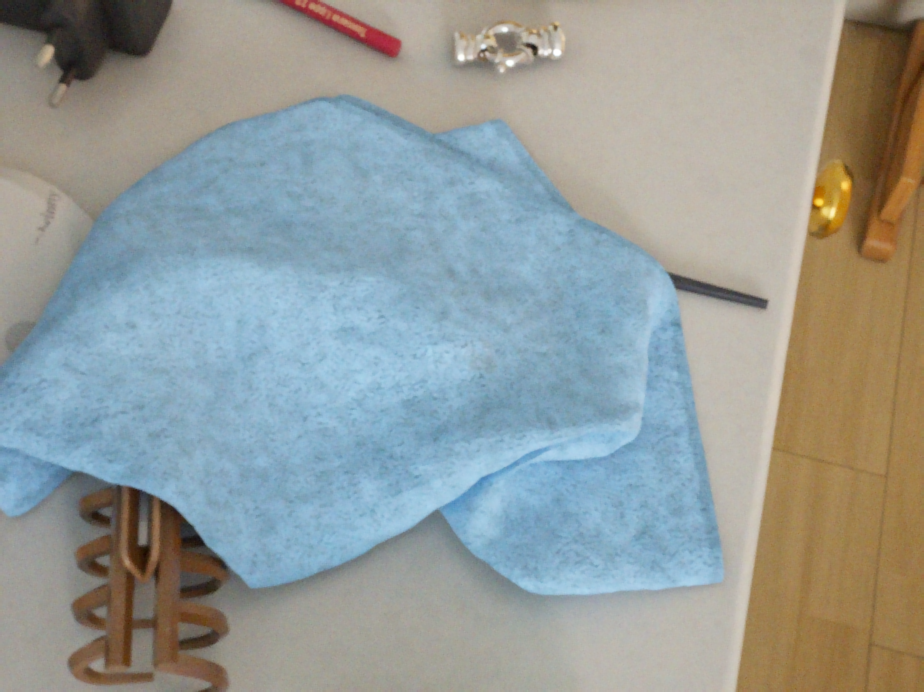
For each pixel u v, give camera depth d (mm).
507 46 511
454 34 498
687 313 455
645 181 482
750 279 463
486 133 478
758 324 454
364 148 460
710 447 430
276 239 426
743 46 517
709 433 433
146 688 384
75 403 378
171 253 407
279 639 392
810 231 578
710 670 394
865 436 1294
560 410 404
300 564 392
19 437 374
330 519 394
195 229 422
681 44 516
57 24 460
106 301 393
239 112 489
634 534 407
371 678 388
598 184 481
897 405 1313
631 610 402
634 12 523
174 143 480
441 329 414
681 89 505
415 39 511
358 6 518
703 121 497
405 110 493
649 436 428
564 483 411
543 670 391
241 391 405
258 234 427
